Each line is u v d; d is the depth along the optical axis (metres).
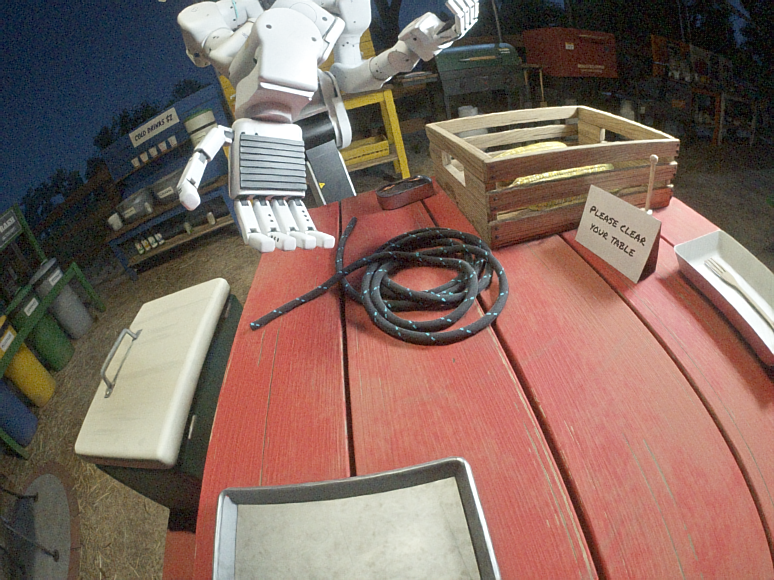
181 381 0.400
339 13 0.696
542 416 0.218
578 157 0.323
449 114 2.290
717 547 0.074
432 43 0.573
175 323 0.513
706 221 0.328
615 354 0.235
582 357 0.245
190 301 0.561
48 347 1.655
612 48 1.823
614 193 0.400
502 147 2.799
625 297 0.280
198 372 0.441
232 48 0.444
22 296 1.413
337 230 0.541
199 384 0.445
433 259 0.391
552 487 0.172
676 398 0.180
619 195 0.364
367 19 0.740
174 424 0.347
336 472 0.222
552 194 0.352
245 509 0.200
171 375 0.406
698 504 0.110
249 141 0.273
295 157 0.309
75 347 2.011
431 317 0.330
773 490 0.067
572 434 0.197
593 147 0.315
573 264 0.339
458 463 0.191
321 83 0.793
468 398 0.248
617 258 0.309
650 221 0.257
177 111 2.302
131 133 2.293
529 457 0.195
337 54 0.839
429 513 0.179
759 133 2.894
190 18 0.464
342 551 0.167
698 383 0.178
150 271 2.749
